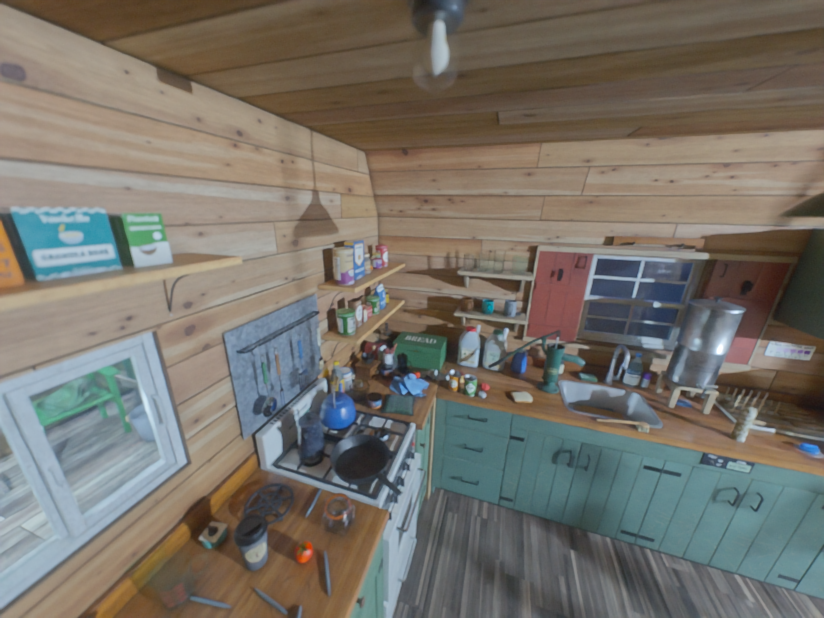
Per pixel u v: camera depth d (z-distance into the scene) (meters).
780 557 1.609
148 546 0.955
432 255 2.303
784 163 1.464
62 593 0.762
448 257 2.275
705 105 1.059
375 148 1.905
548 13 0.578
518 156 1.770
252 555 0.946
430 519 2.088
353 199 1.942
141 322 0.859
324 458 1.427
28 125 0.618
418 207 2.189
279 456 1.423
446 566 1.814
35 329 0.662
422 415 1.725
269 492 1.246
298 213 1.449
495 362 2.067
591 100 1.032
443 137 1.587
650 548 1.831
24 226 0.551
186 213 0.944
